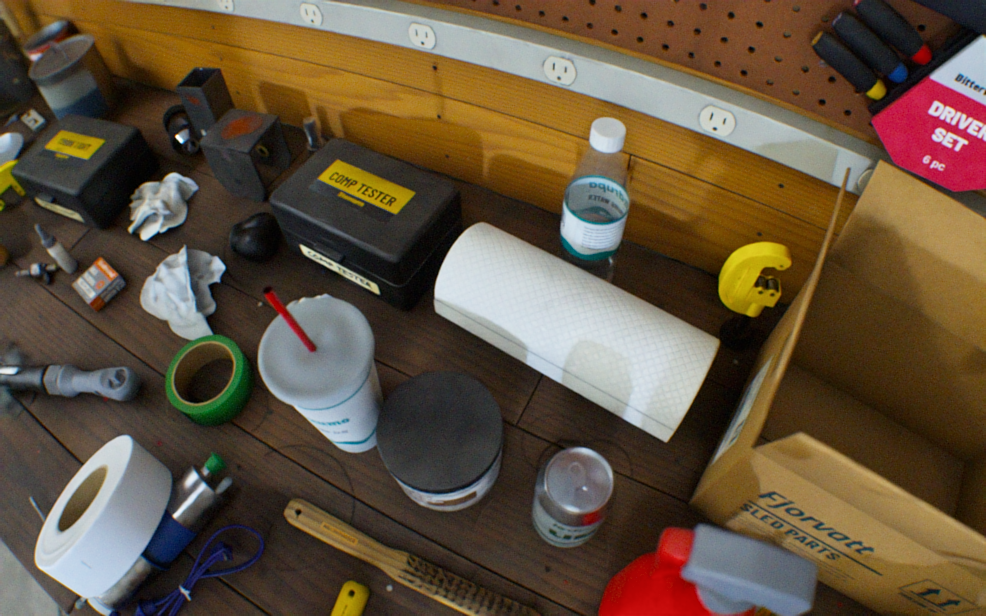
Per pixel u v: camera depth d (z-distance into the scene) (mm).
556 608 489
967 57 310
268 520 531
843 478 315
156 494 458
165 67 884
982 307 420
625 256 707
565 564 512
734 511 483
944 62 334
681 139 561
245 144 686
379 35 595
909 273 449
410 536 526
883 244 452
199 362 618
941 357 473
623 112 569
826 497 379
